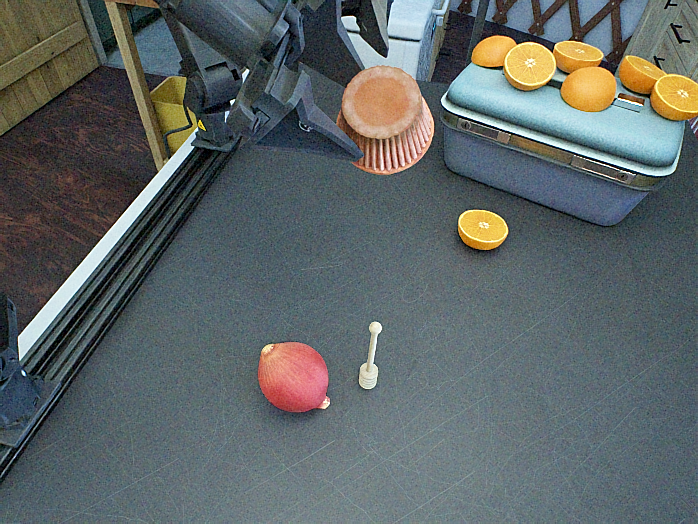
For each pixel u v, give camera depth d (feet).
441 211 2.464
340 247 2.262
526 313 2.031
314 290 2.077
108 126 8.297
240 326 1.936
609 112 2.160
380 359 1.853
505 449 1.630
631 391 1.797
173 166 2.662
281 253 2.222
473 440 1.647
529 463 1.600
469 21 12.128
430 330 1.955
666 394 1.793
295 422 1.669
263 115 0.931
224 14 0.938
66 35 8.692
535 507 1.507
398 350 1.884
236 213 2.400
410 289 2.100
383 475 1.557
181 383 1.755
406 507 1.494
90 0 9.243
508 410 1.727
